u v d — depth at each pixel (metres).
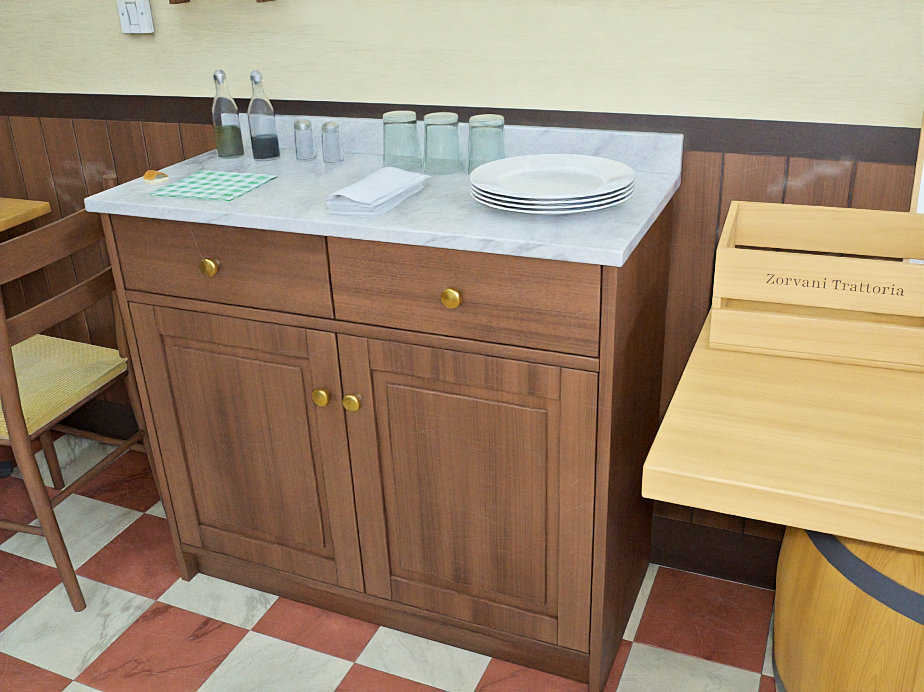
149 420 1.828
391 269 1.436
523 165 1.541
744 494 0.974
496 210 1.439
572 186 1.438
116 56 2.009
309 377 1.616
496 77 1.678
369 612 1.855
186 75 1.955
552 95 1.650
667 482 1.006
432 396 1.514
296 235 1.483
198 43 1.908
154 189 1.649
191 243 1.583
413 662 1.765
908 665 1.138
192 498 1.880
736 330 1.245
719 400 1.136
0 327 1.634
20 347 2.102
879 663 1.170
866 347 1.191
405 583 1.728
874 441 1.034
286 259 1.513
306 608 1.917
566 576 1.559
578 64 1.607
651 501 1.897
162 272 1.641
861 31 1.404
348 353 1.544
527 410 1.449
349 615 1.885
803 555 1.300
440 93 1.736
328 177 1.671
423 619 1.799
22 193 2.317
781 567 1.394
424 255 1.401
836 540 1.209
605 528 1.481
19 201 2.224
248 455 1.758
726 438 1.054
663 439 1.058
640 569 1.890
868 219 1.337
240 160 1.826
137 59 1.989
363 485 1.662
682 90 1.554
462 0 1.642
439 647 1.799
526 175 1.510
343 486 1.684
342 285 1.489
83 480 1.925
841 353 1.206
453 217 1.414
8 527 1.881
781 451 1.023
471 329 1.423
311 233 1.443
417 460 1.587
